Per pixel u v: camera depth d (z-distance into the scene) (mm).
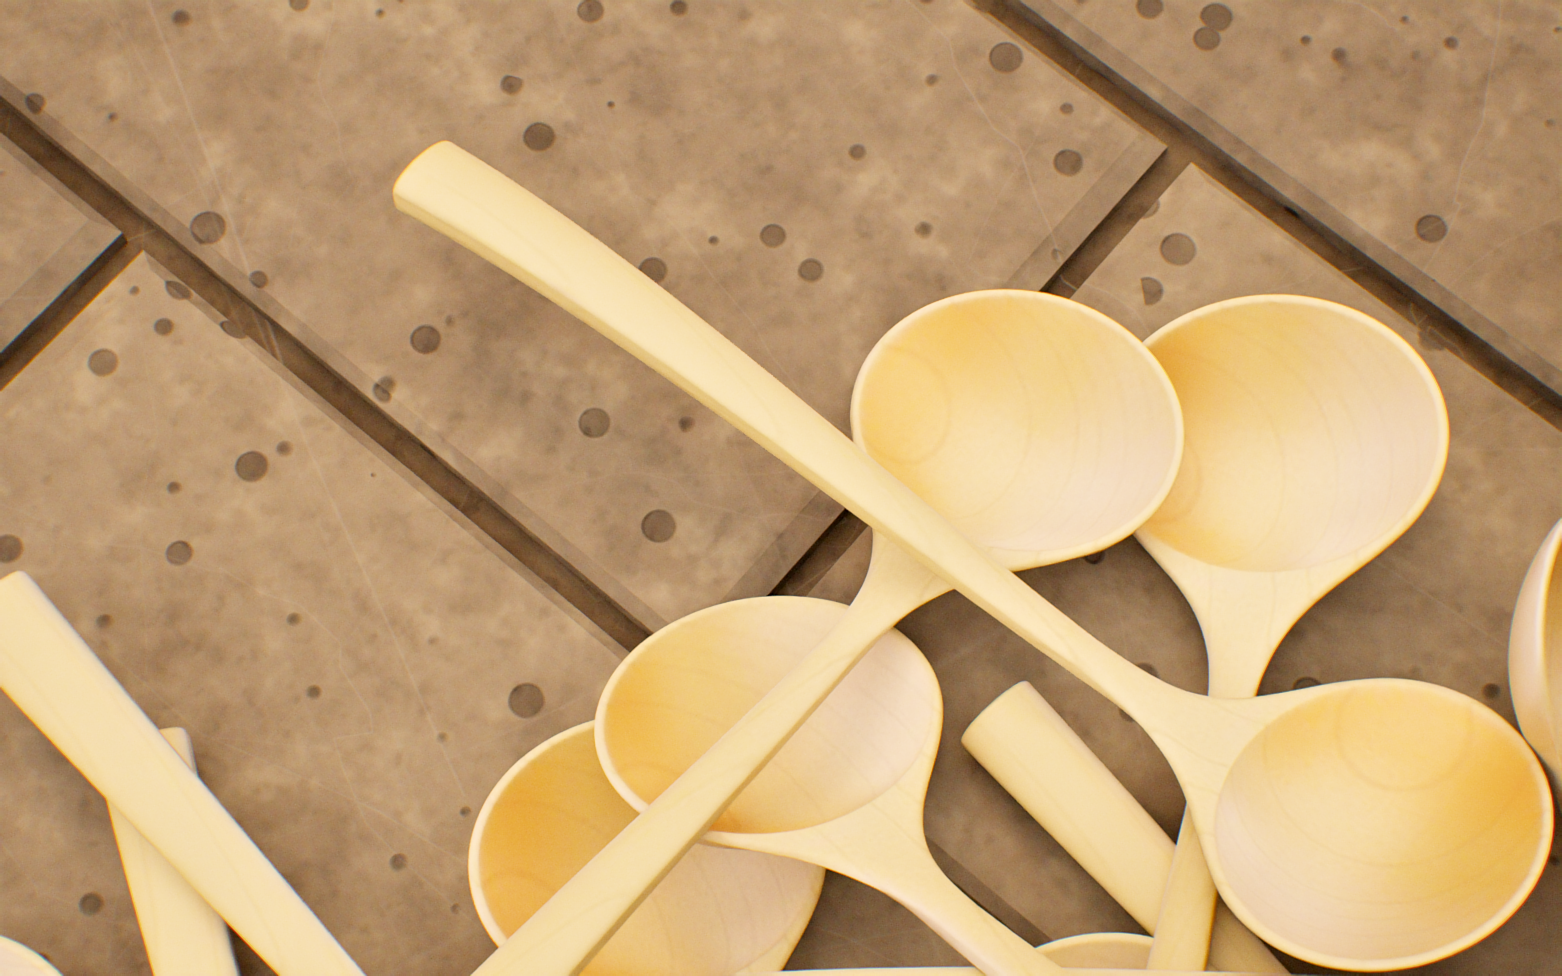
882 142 415
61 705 372
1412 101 415
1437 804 364
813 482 376
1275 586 381
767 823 367
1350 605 392
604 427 401
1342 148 413
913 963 378
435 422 402
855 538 402
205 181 414
